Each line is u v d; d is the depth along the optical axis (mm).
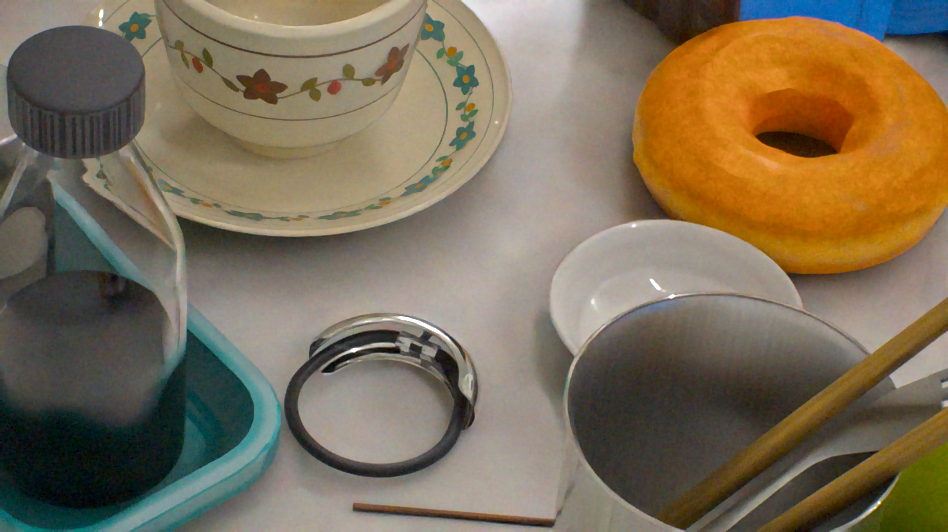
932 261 886
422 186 866
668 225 858
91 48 710
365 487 801
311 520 791
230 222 843
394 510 794
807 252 855
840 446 699
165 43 857
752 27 906
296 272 861
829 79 898
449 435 809
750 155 860
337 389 827
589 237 850
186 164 878
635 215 891
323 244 871
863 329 862
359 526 790
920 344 690
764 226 853
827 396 706
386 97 865
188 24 835
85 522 781
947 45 964
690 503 733
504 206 890
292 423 807
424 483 804
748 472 723
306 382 829
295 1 907
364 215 854
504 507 799
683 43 950
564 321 829
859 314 866
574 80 936
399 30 843
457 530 792
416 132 897
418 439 816
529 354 844
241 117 853
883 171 861
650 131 878
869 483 687
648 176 875
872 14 966
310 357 828
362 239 874
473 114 892
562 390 834
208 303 849
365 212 857
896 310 869
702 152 862
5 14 939
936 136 875
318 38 826
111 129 701
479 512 797
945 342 860
